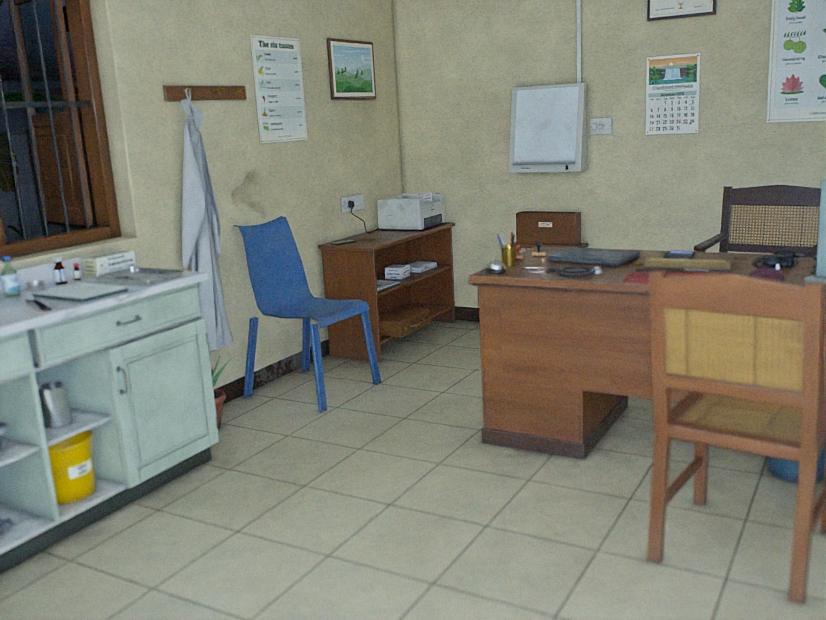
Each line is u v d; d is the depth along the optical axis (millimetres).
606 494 3053
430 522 2916
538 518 2902
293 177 4651
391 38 5456
